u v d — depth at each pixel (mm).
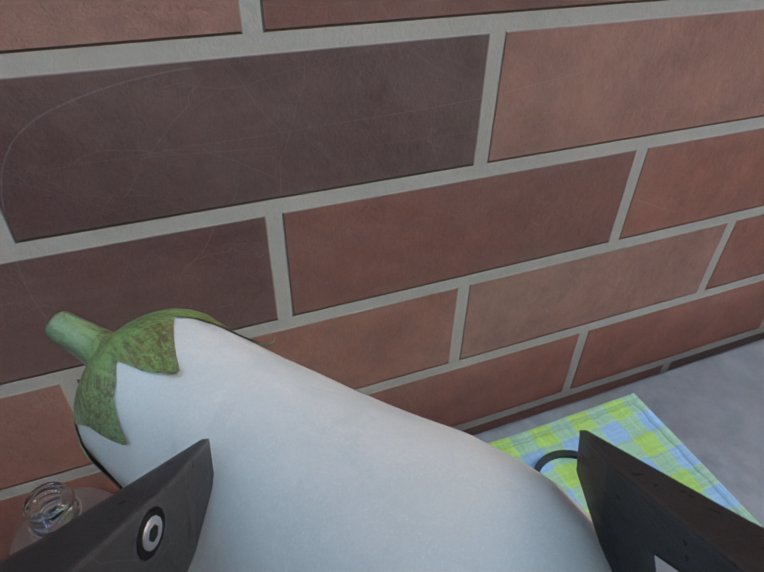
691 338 502
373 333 348
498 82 278
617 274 406
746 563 74
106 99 218
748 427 390
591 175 339
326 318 327
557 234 358
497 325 389
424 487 108
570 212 351
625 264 403
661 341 486
